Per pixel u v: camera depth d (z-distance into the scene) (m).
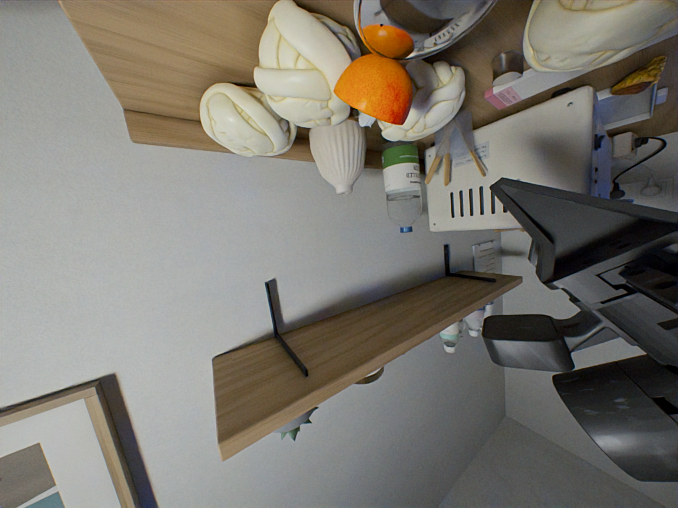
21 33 0.264
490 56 0.270
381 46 0.148
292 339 0.435
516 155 0.411
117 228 0.319
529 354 0.143
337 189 0.395
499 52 0.265
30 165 0.272
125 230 0.323
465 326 0.927
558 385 0.150
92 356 0.310
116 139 0.314
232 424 0.249
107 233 0.313
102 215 0.309
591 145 0.341
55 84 0.280
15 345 0.272
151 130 0.321
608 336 0.134
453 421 0.907
